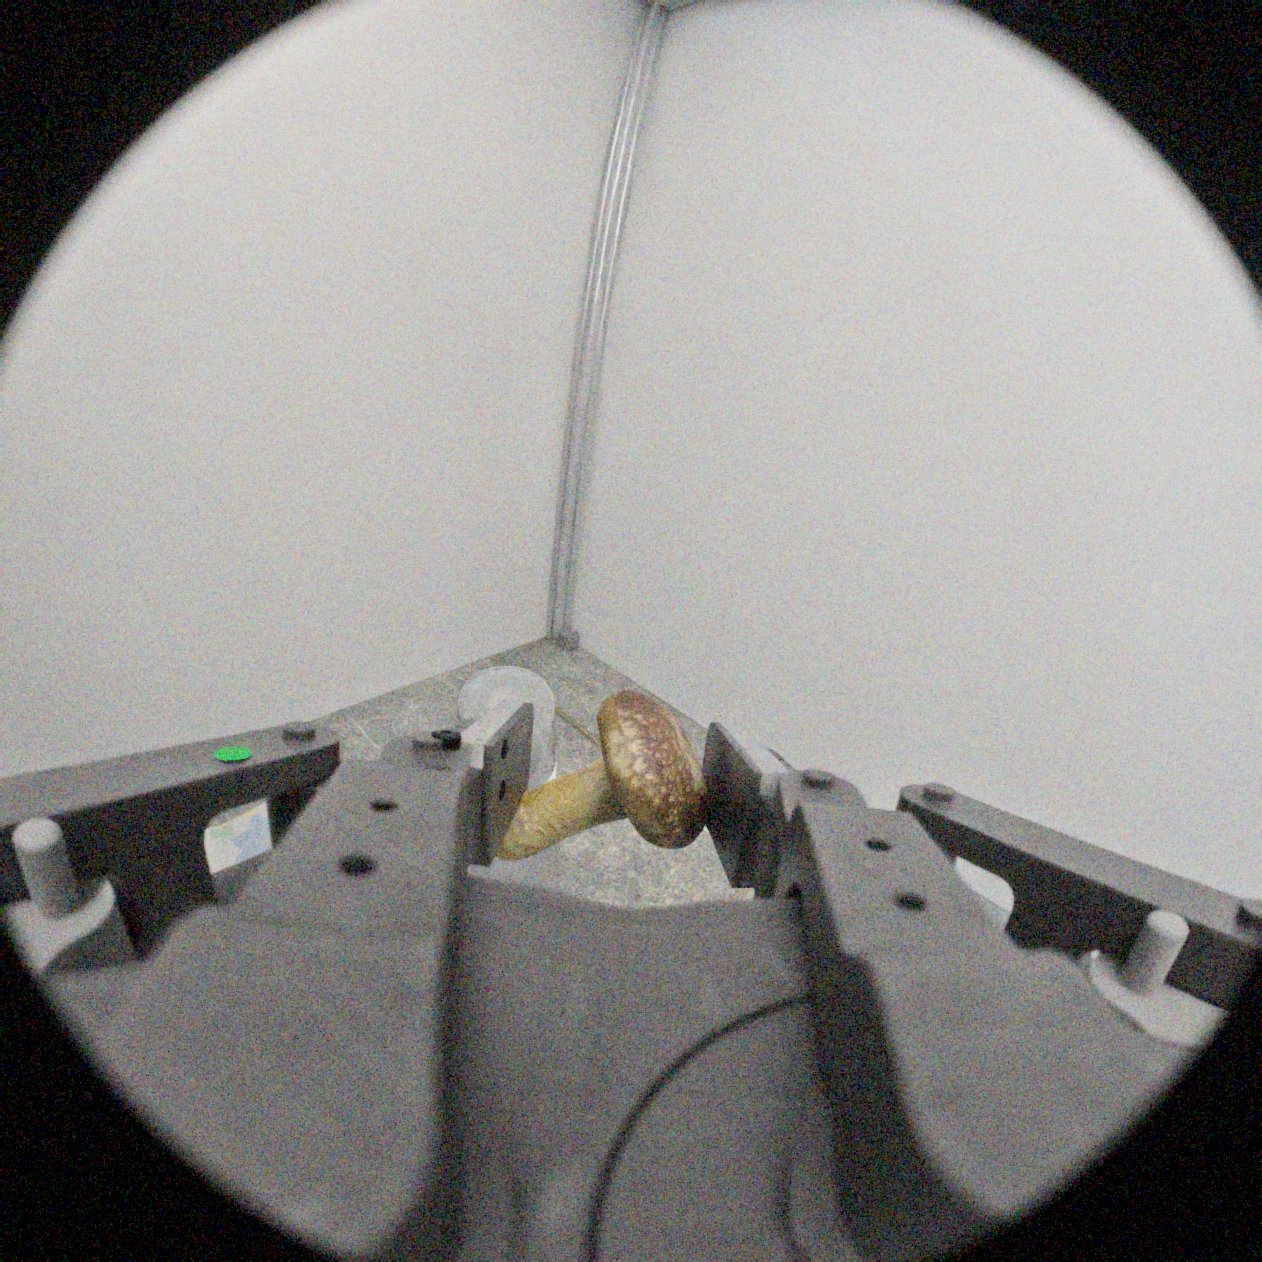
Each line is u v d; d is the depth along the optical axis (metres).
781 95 0.207
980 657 0.264
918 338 0.233
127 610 0.201
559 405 0.421
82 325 0.108
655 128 0.281
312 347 0.236
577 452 0.441
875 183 0.204
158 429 0.180
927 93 0.146
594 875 0.289
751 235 0.276
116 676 0.203
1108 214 0.117
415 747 0.058
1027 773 0.253
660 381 0.373
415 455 0.337
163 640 0.229
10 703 0.131
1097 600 0.202
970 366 0.218
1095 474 0.185
